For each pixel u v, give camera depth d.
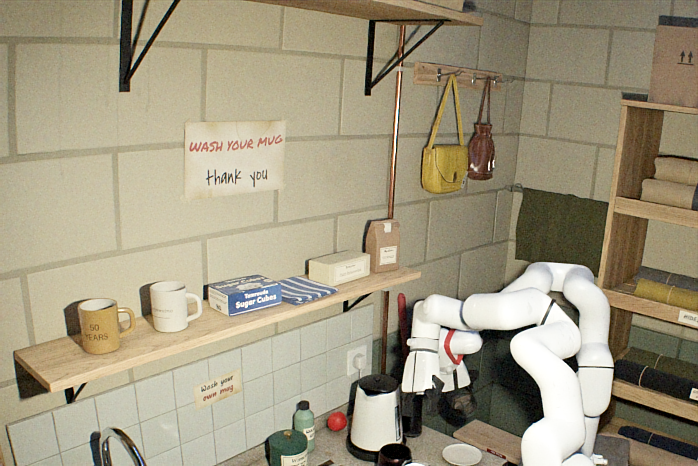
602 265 2.083
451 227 2.348
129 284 1.323
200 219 1.446
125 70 1.180
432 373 1.617
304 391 1.873
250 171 1.531
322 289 1.628
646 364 2.230
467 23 1.658
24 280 1.110
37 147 1.070
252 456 1.739
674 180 2.021
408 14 1.546
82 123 1.139
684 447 2.263
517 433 2.917
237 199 1.524
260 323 1.419
